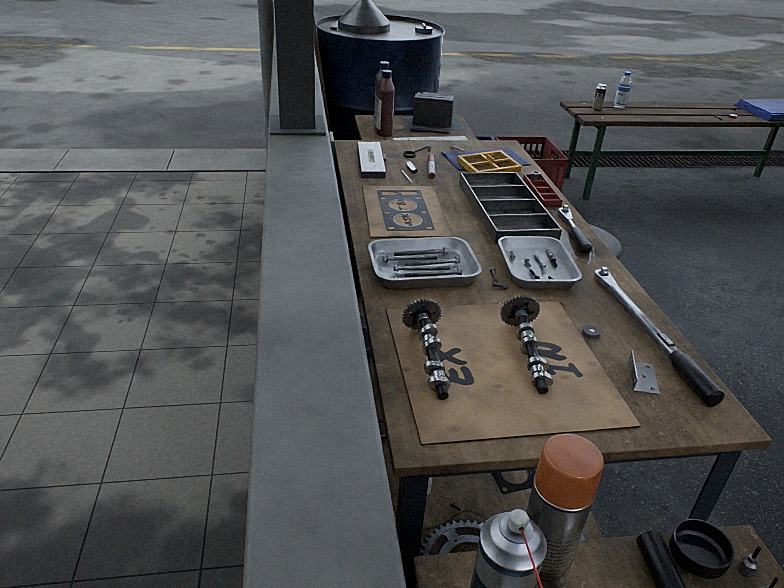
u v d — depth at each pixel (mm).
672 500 1845
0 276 2627
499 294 1227
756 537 841
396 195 1568
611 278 1265
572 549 702
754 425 961
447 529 1406
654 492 1866
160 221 3099
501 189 1592
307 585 601
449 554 796
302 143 1564
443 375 975
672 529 1761
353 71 2744
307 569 615
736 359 2421
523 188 1600
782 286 2895
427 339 1031
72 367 2186
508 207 1532
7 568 1563
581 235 1400
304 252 1121
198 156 3807
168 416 2018
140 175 3535
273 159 1469
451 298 1206
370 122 2506
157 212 3176
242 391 2131
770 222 3459
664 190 3750
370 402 814
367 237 1390
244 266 2794
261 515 663
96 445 1903
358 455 738
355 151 1813
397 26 3001
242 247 2931
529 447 899
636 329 1154
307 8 1474
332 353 891
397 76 2749
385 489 700
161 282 2653
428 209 1514
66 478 1797
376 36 2794
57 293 2547
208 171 3630
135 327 2390
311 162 1466
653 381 1031
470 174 1643
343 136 2923
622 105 3502
